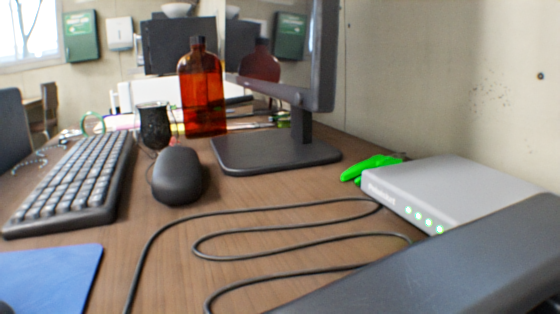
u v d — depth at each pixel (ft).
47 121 9.336
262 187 1.292
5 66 9.486
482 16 1.045
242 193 1.241
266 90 1.303
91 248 0.841
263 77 1.330
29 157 1.907
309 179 1.355
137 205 1.156
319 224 0.972
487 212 0.745
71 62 10.143
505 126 1.045
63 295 0.635
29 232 0.895
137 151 1.911
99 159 1.513
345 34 2.009
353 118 2.087
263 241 0.904
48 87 8.796
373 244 0.859
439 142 1.395
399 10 1.489
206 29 4.559
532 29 0.861
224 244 0.894
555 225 0.335
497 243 0.336
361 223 0.976
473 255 0.329
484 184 0.917
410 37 1.457
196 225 1.004
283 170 1.461
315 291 0.370
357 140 1.942
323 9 0.789
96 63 10.621
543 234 0.326
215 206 1.136
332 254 0.827
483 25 1.051
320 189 1.248
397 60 1.582
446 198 0.846
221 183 1.350
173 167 1.184
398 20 1.512
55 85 9.464
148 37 4.299
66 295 0.637
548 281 0.275
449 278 0.308
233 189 1.283
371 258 0.797
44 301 0.606
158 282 0.727
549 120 0.866
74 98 10.654
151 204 1.163
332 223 0.982
